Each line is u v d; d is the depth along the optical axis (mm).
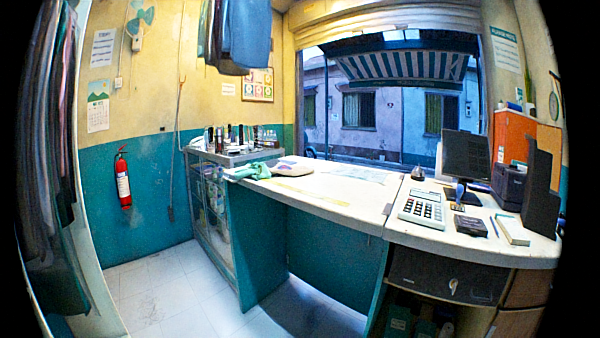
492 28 689
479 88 1769
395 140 5619
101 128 1057
